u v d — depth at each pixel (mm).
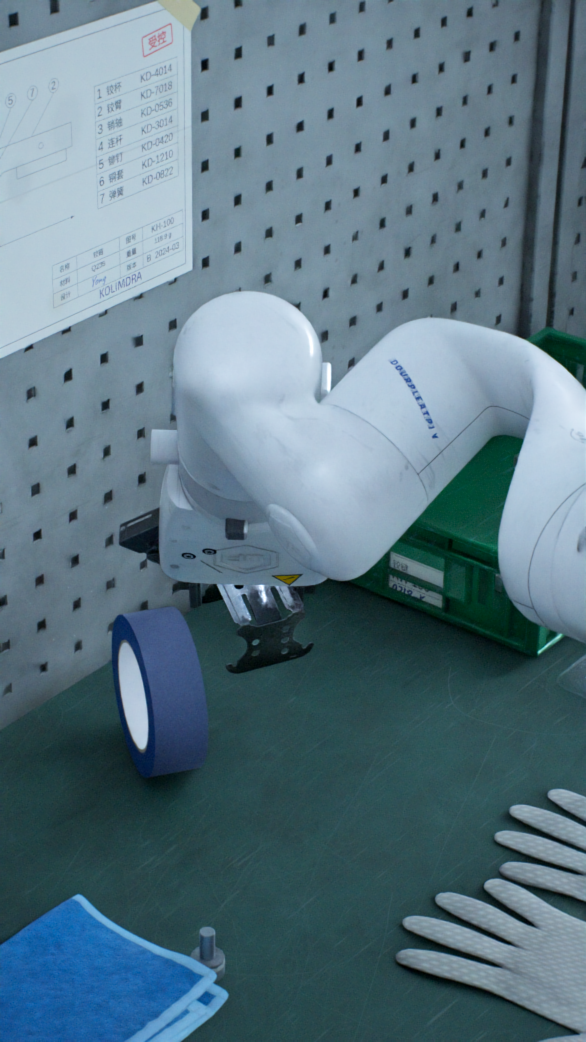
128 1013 1383
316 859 1534
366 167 1814
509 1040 1381
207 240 1676
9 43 1443
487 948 1447
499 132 1962
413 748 1651
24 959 1425
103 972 1416
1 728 1663
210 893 1501
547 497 979
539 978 1426
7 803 1584
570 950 1449
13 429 1567
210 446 1132
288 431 1094
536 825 1564
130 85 1549
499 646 1775
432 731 1670
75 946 1437
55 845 1543
